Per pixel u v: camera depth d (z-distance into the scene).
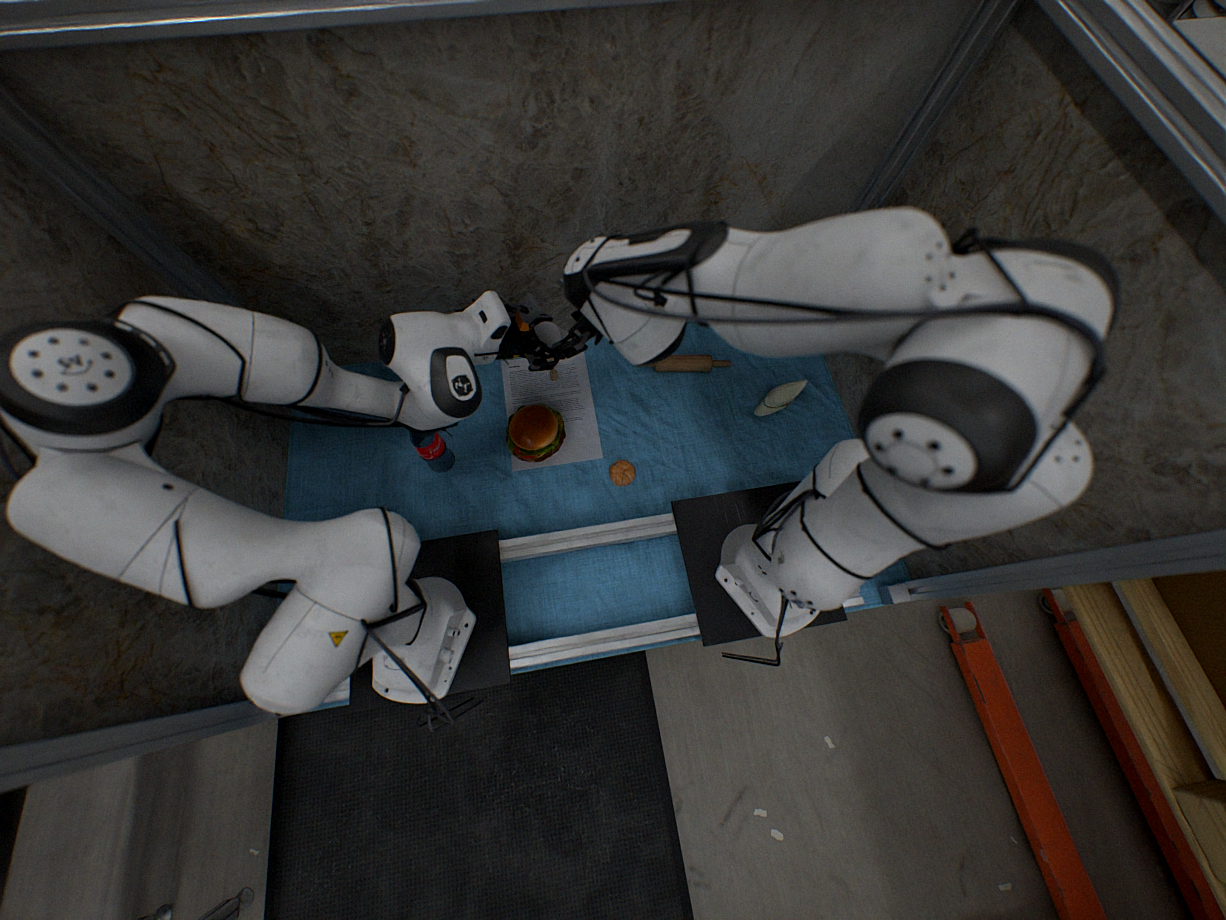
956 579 0.809
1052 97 0.590
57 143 0.594
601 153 0.742
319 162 0.682
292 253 0.818
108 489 0.427
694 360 1.111
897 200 0.862
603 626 0.933
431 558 0.928
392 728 1.477
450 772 1.438
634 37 0.603
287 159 0.671
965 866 1.388
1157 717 0.911
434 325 0.698
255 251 0.802
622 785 1.435
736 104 0.705
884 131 0.789
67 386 0.384
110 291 0.678
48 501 0.405
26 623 0.517
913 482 0.335
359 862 1.355
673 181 0.811
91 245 0.659
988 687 1.492
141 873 1.343
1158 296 0.517
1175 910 1.360
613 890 1.343
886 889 1.364
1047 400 0.284
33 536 0.412
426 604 0.701
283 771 1.430
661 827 1.399
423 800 1.411
